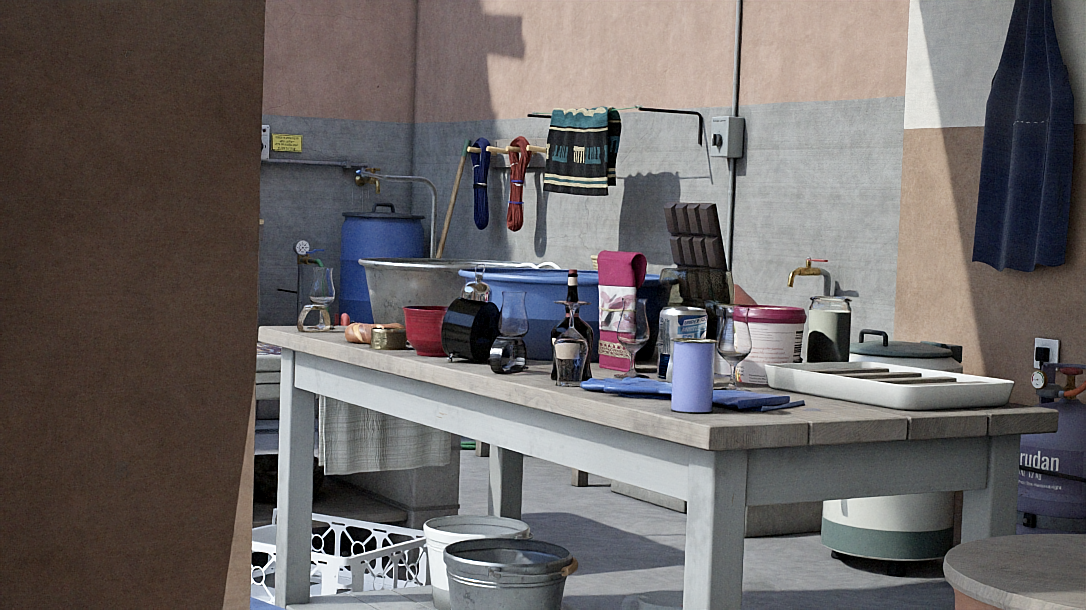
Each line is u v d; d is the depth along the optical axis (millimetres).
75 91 1397
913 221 5065
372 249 7495
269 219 7682
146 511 1452
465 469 6152
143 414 1445
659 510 5452
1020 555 1796
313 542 4746
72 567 1423
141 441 1446
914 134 5062
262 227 7074
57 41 1387
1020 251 4603
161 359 1450
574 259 6751
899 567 4569
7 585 1396
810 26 5483
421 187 7946
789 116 5575
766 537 5061
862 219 5262
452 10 7675
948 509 4604
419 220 7632
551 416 2405
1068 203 4473
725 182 5880
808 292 5488
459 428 2649
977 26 4838
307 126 7745
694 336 2433
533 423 2449
